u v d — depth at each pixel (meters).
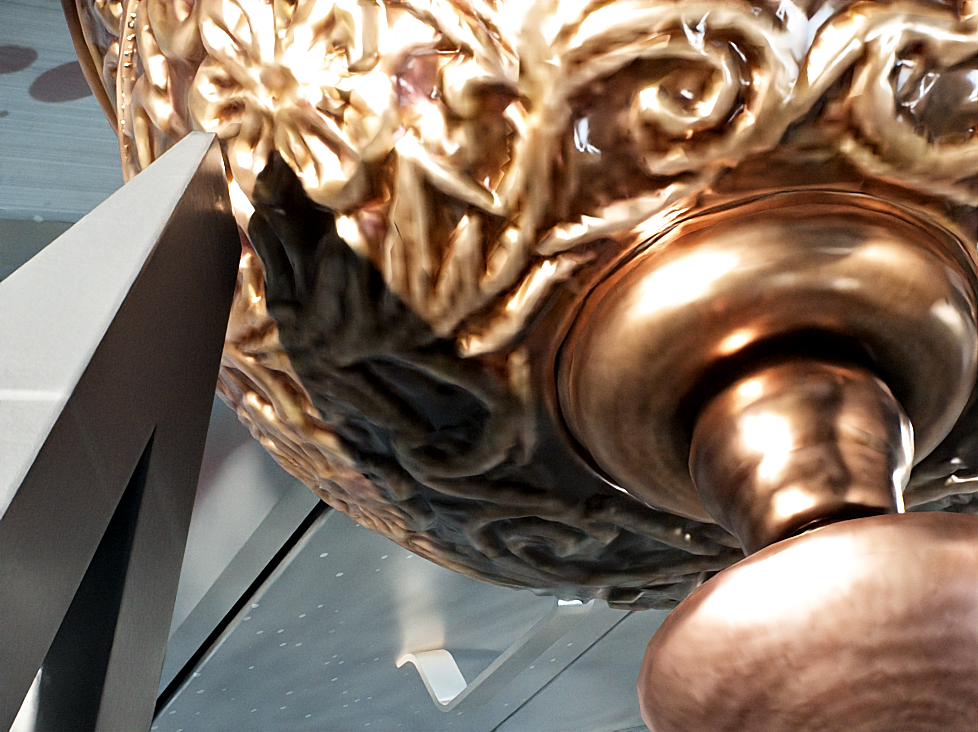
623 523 0.115
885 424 0.095
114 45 0.136
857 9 0.089
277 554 0.433
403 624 0.498
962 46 0.090
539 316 0.101
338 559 0.436
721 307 0.096
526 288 0.099
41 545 0.072
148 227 0.086
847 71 0.091
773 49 0.089
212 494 0.422
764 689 0.082
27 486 0.070
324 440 0.113
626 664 0.630
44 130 0.251
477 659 0.555
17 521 0.070
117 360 0.080
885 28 0.089
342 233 0.099
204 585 0.429
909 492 0.115
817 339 0.098
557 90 0.090
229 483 0.416
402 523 0.120
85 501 0.078
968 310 0.100
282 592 0.441
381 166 0.096
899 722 0.082
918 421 0.104
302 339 0.106
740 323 0.097
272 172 0.099
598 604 0.554
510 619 0.532
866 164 0.094
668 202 0.094
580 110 0.092
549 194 0.094
